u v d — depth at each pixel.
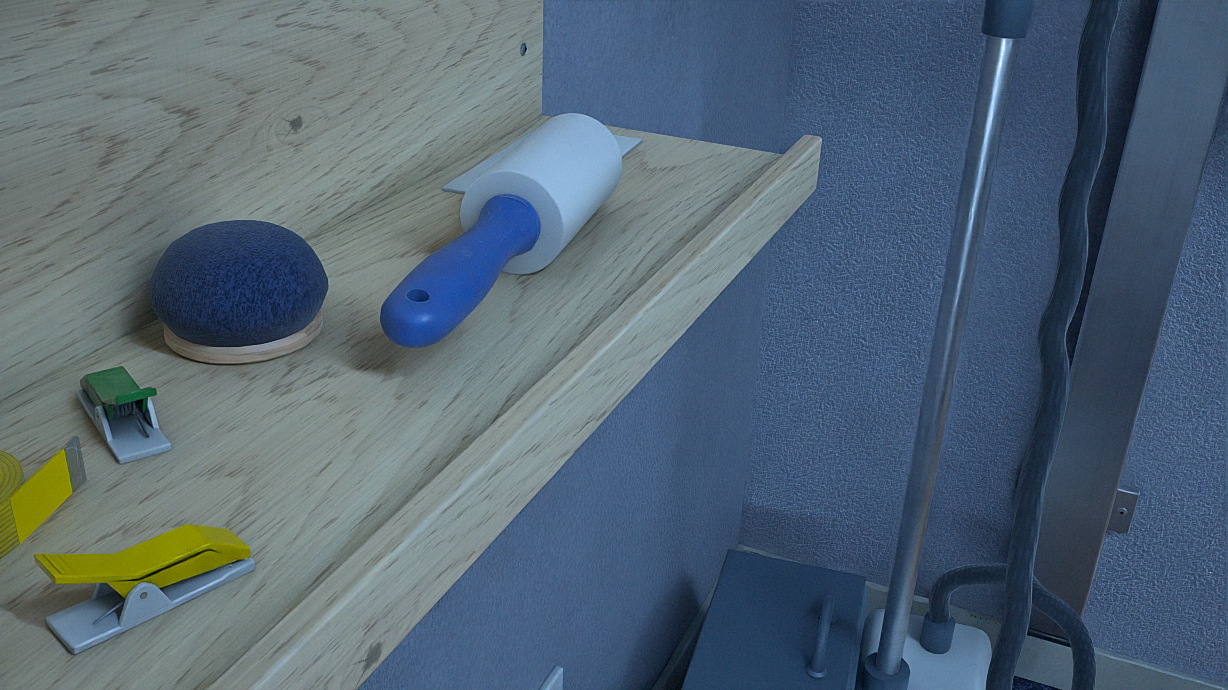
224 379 0.466
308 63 0.570
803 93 1.453
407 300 0.456
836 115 1.447
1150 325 1.306
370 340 0.500
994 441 1.531
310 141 0.585
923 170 1.430
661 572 1.412
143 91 0.478
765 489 1.706
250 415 0.442
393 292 0.464
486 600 0.954
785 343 1.599
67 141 0.449
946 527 1.609
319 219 0.605
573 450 0.461
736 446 1.622
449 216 0.633
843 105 1.439
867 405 1.586
